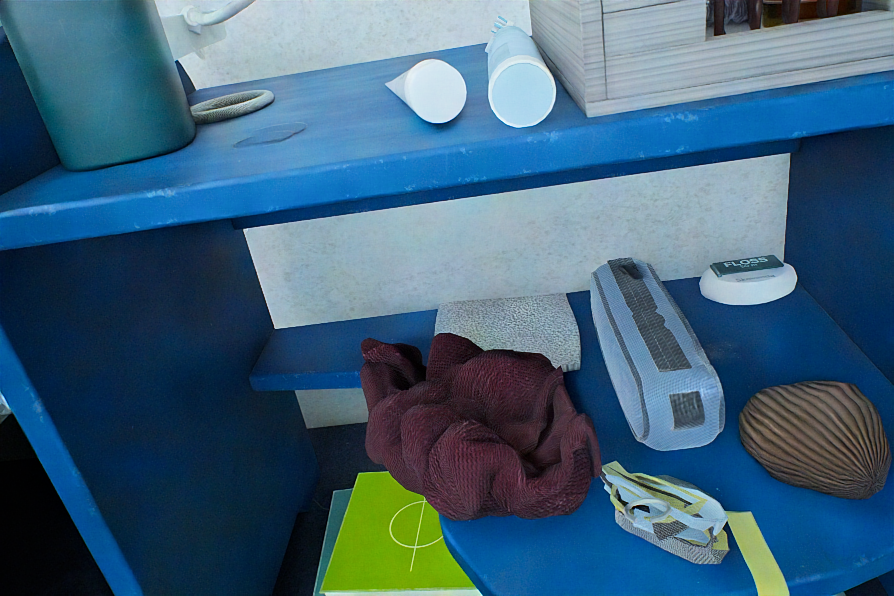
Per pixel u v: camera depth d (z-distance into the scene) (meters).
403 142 0.303
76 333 0.383
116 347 0.418
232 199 0.298
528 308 0.620
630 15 0.272
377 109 0.378
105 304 0.413
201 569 0.485
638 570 0.362
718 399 0.410
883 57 0.280
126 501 0.409
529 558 0.380
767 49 0.278
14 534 0.757
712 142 0.280
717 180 0.703
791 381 0.480
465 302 0.647
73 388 0.375
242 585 0.544
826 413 0.365
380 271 0.763
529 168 0.288
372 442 0.427
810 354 0.504
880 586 0.541
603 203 0.718
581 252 0.744
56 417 0.359
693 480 0.412
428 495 0.389
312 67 0.664
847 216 0.498
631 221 0.726
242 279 0.618
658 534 0.352
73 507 0.380
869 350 0.490
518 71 0.283
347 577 0.586
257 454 0.603
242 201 0.299
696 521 0.340
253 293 0.639
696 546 0.347
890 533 0.358
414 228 0.738
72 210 0.303
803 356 0.503
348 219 0.735
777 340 0.526
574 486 0.384
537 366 0.431
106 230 0.307
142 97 0.341
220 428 0.540
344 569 0.595
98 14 0.321
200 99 0.517
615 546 0.378
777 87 0.285
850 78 0.281
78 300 0.388
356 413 0.833
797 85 0.284
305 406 0.830
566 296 0.627
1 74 0.350
